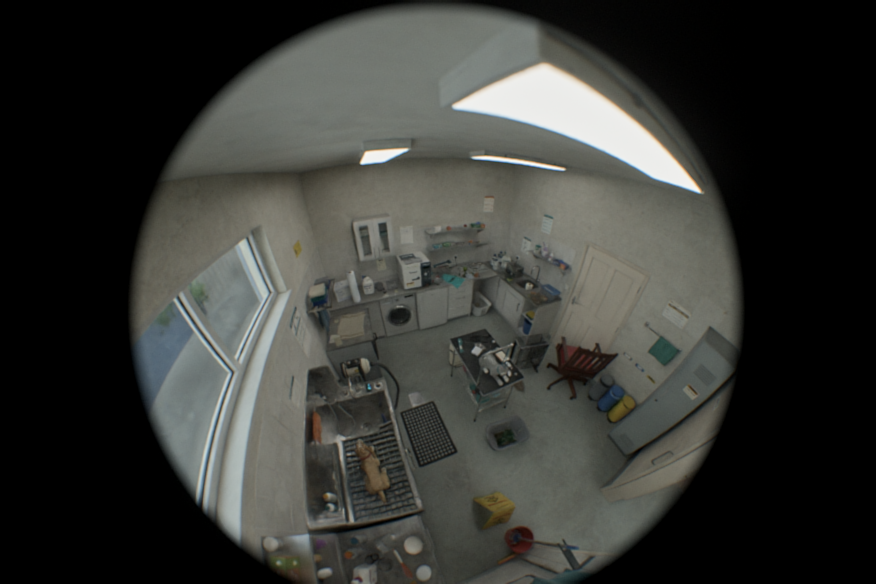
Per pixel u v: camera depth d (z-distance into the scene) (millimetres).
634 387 2051
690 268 1237
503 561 1142
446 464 2068
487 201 3532
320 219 2751
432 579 709
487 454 2139
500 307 4052
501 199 3595
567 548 635
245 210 984
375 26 121
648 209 1516
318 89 263
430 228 3472
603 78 141
